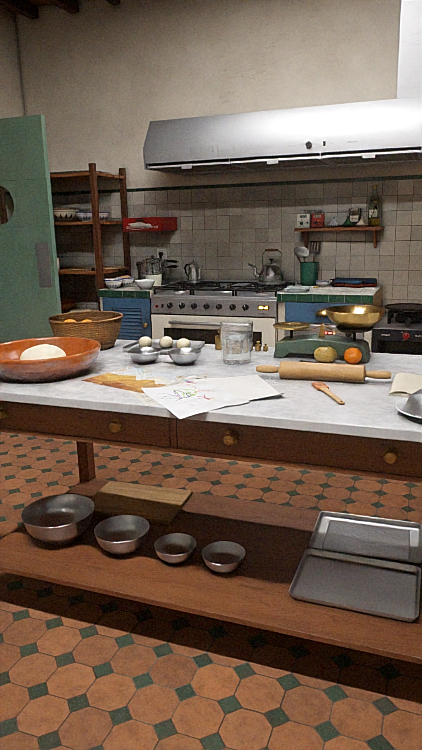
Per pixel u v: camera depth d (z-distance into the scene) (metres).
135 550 2.156
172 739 1.599
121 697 1.745
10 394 1.812
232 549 2.078
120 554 2.105
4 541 2.239
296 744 1.575
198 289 4.027
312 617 1.769
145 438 1.739
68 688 1.784
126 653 1.924
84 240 4.909
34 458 3.565
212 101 4.275
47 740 1.605
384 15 3.768
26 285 4.077
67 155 4.781
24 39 4.672
